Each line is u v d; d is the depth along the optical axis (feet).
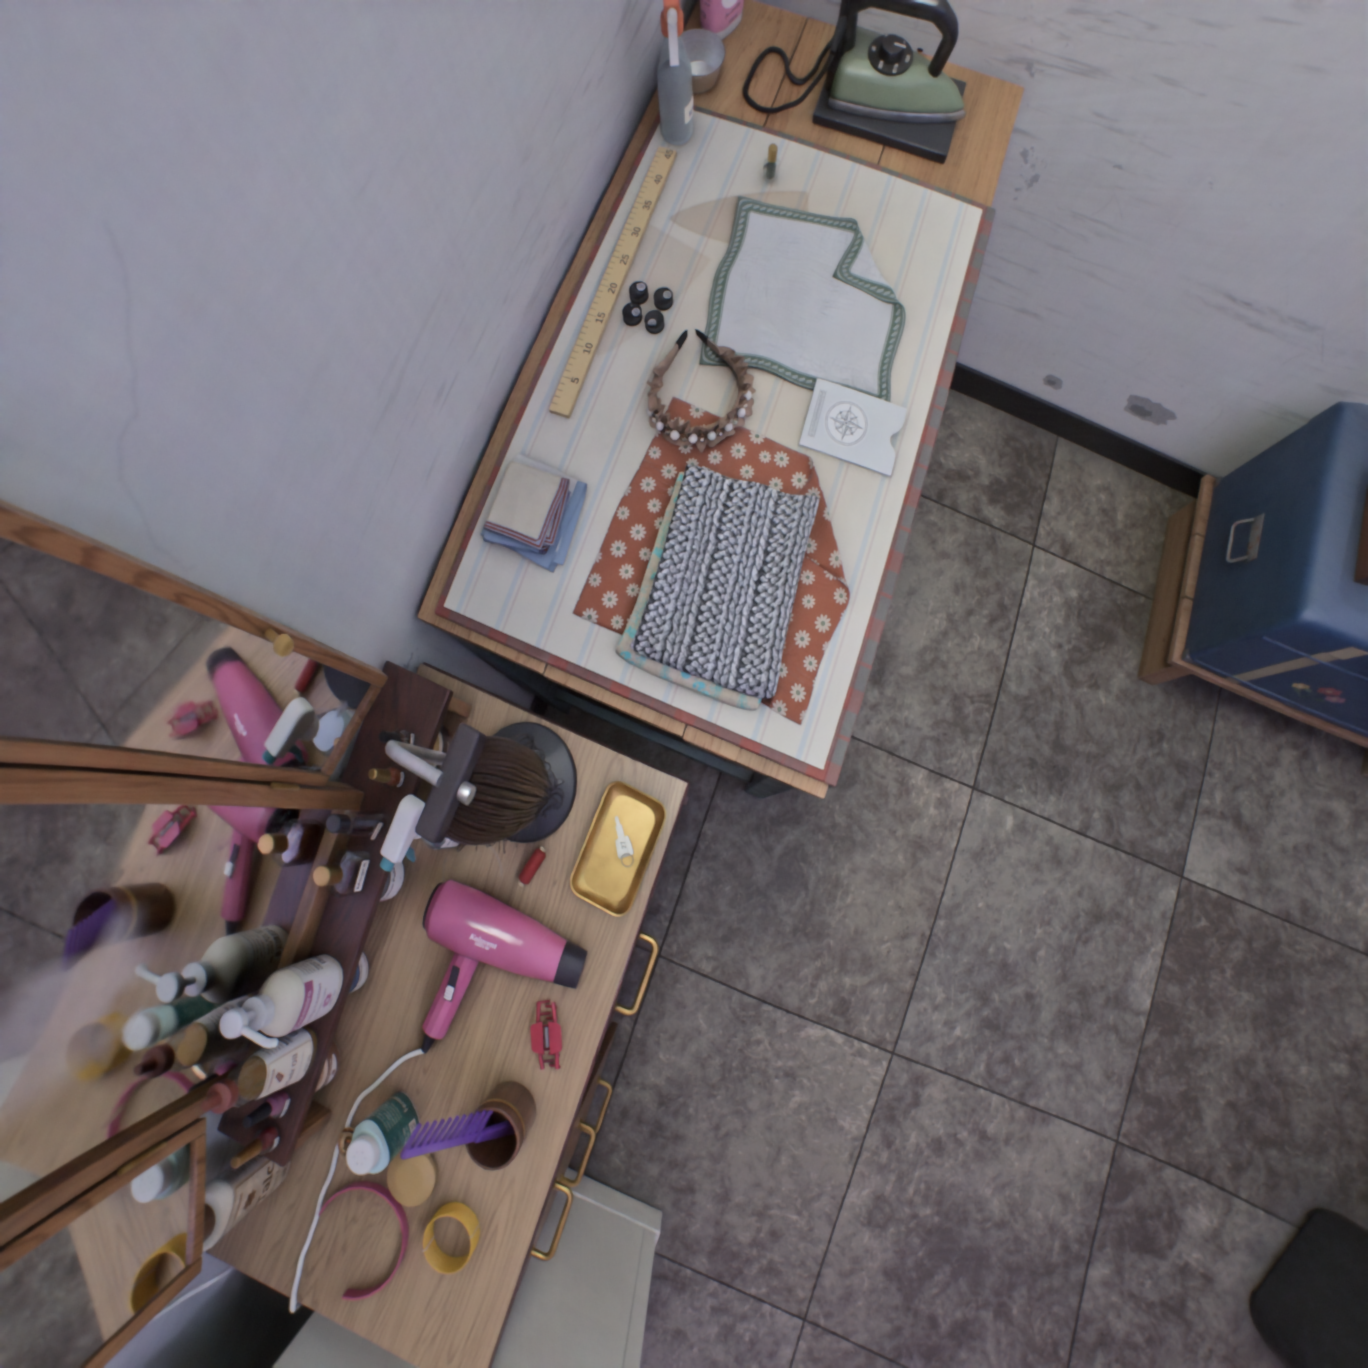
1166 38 3.083
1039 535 5.722
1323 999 5.053
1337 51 2.970
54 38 1.152
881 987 5.167
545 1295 3.613
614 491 3.024
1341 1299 4.388
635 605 2.886
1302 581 3.845
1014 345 5.192
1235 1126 4.917
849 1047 5.099
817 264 3.194
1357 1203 4.830
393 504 2.603
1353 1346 4.228
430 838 1.780
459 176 2.259
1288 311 3.970
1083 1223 4.832
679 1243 4.881
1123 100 3.345
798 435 3.050
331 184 1.746
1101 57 3.225
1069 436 5.797
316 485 2.122
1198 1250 4.788
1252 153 3.347
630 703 2.906
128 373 1.395
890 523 2.976
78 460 1.354
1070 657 5.546
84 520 1.404
